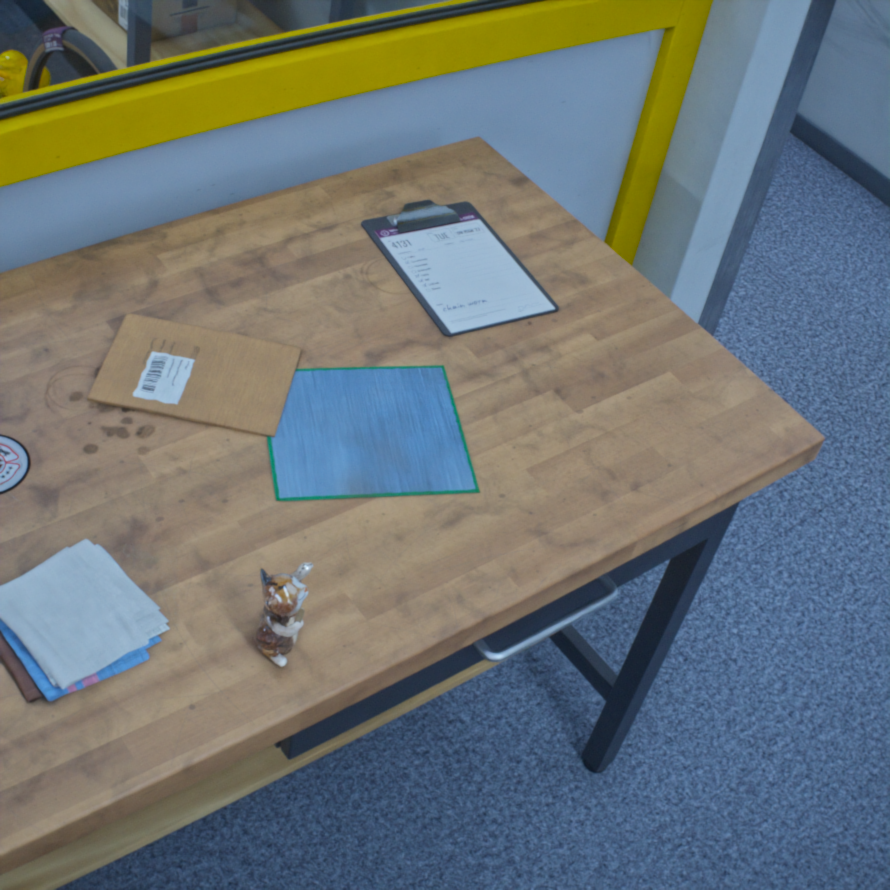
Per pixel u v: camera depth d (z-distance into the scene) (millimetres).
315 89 1754
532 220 1759
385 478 1378
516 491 1397
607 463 1449
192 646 1192
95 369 1428
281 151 1825
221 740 1126
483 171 1827
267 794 1966
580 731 2139
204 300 1538
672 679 2244
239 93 1677
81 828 1062
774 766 2141
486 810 2006
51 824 1038
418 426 1442
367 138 1914
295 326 1530
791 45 2180
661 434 1497
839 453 2733
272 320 1532
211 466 1354
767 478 1502
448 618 1263
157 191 1733
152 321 1492
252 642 1206
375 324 1555
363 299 1584
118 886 1813
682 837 2019
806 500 2615
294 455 1382
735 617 2366
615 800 2053
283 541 1298
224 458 1365
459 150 1856
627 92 2220
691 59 2228
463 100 1984
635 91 2232
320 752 1792
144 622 1191
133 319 1490
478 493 1386
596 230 2446
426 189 1773
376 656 1217
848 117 3520
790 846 2032
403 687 1362
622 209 2413
